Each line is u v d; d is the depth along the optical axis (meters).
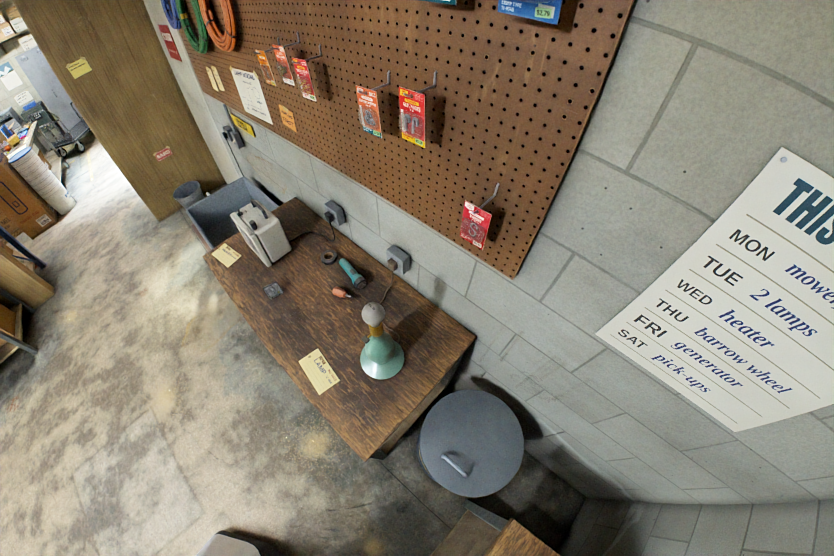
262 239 1.140
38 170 2.383
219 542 1.039
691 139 0.312
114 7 1.466
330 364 1.001
